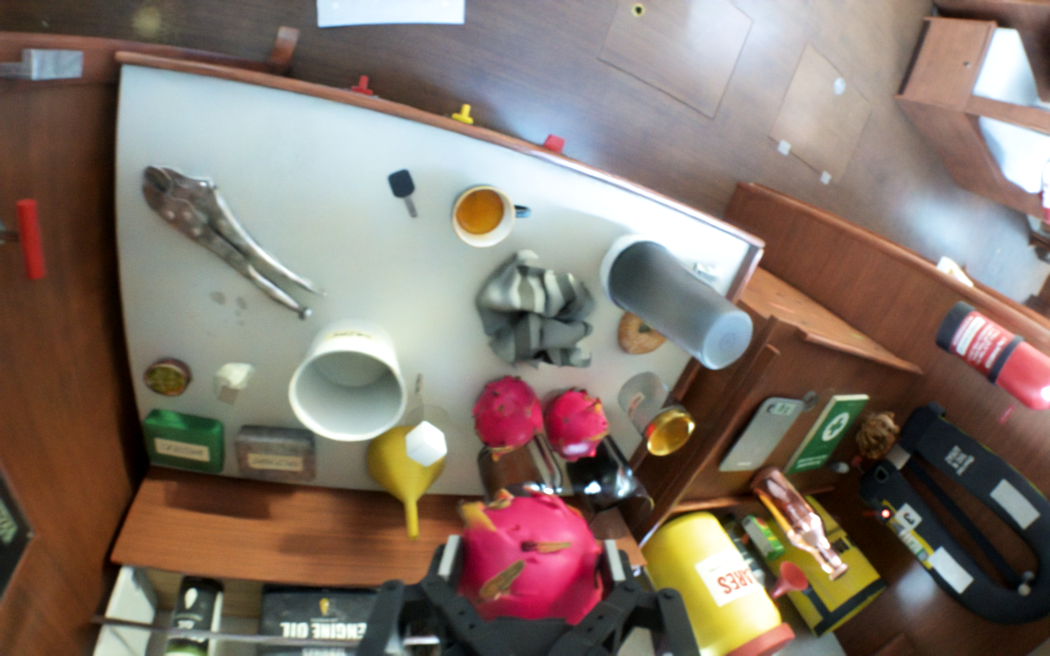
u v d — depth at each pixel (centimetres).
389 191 43.7
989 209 216.0
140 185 34.8
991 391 69.2
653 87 125.6
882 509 81.8
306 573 49.7
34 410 28.0
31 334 27.0
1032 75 117.2
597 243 53.8
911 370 77.4
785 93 136.8
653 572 77.6
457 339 55.7
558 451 62.4
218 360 47.6
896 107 151.7
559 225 51.1
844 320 106.5
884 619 79.7
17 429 25.4
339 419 49.6
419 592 18.6
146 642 42.6
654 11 112.1
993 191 163.4
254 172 38.4
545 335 54.7
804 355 64.7
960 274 85.2
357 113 38.5
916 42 135.3
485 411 55.7
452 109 115.1
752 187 145.8
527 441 58.1
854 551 81.2
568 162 45.4
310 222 42.9
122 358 46.2
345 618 49.7
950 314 72.7
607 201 51.1
